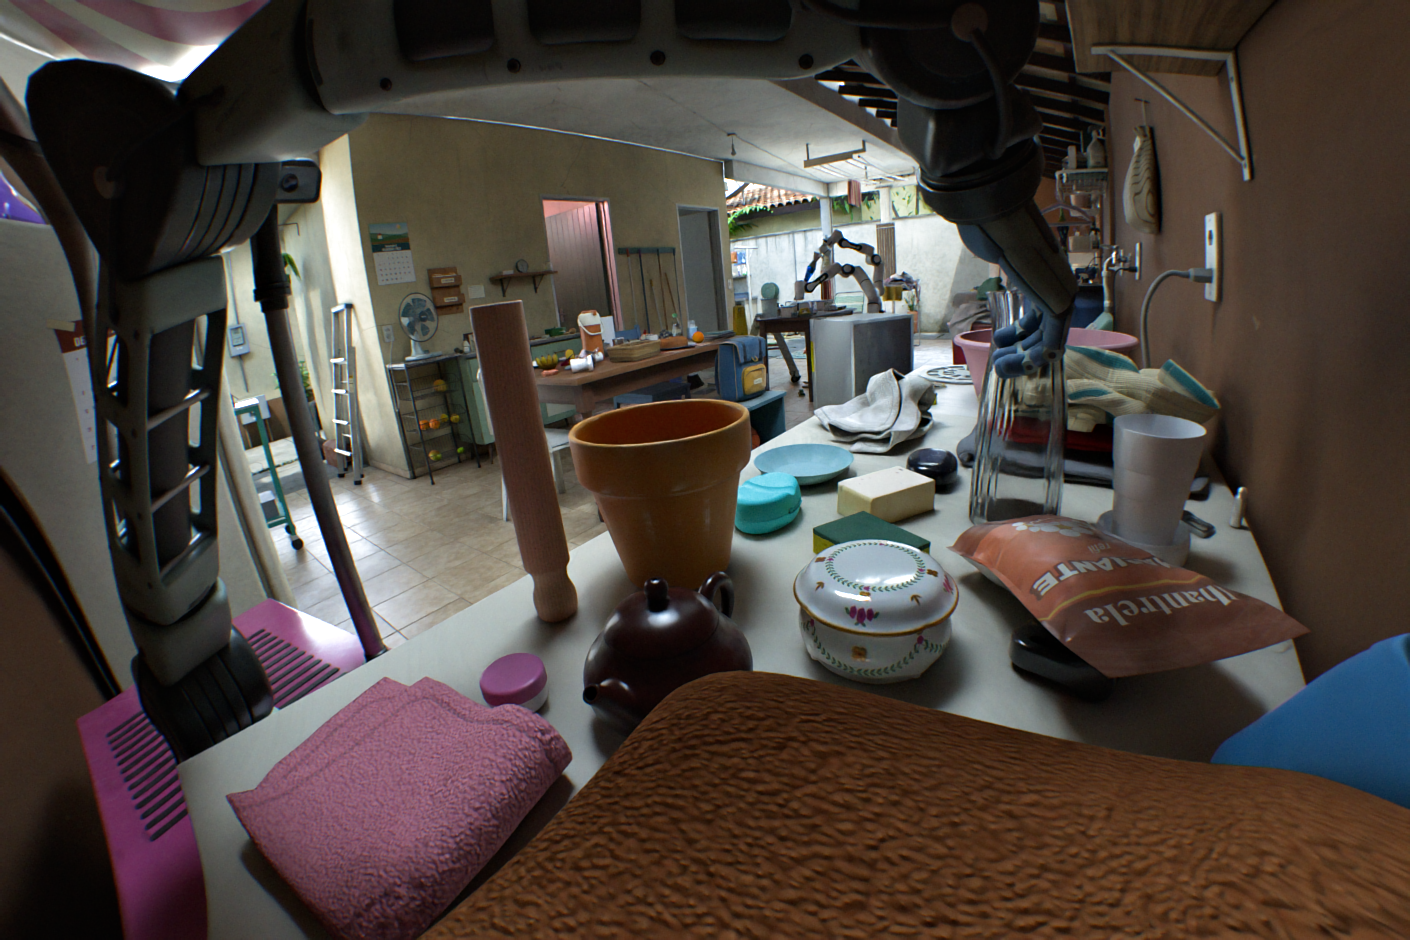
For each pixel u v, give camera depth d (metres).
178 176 0.175
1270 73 0.272
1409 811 0.071
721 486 0.388
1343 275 0.212
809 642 0.317
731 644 0.278
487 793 0.206
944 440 0.709
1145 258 1.343
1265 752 0.134
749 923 0.079
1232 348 0.508
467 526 2.900
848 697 0.137
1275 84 0.267
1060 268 0.270
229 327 5.539
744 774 0.108
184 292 0.240
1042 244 0.263
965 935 0.069
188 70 0.547
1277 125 0.276
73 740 0.576
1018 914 0.069
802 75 0.202
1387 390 0.174
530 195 4.447
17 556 0.625
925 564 0.311
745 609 0.385
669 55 0.193
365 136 3.242
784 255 10.929
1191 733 0.214
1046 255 0.266
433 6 0.178
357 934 0.141
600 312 5.605
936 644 0.289
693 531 0.388
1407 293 0.165
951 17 0.167
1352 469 0.205
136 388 0.222
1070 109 3.182
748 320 11.466
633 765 0.117
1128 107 1.455
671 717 0.132
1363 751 0.097
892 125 5.753
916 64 0.189
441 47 0.194
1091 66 0.485
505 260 4.345
